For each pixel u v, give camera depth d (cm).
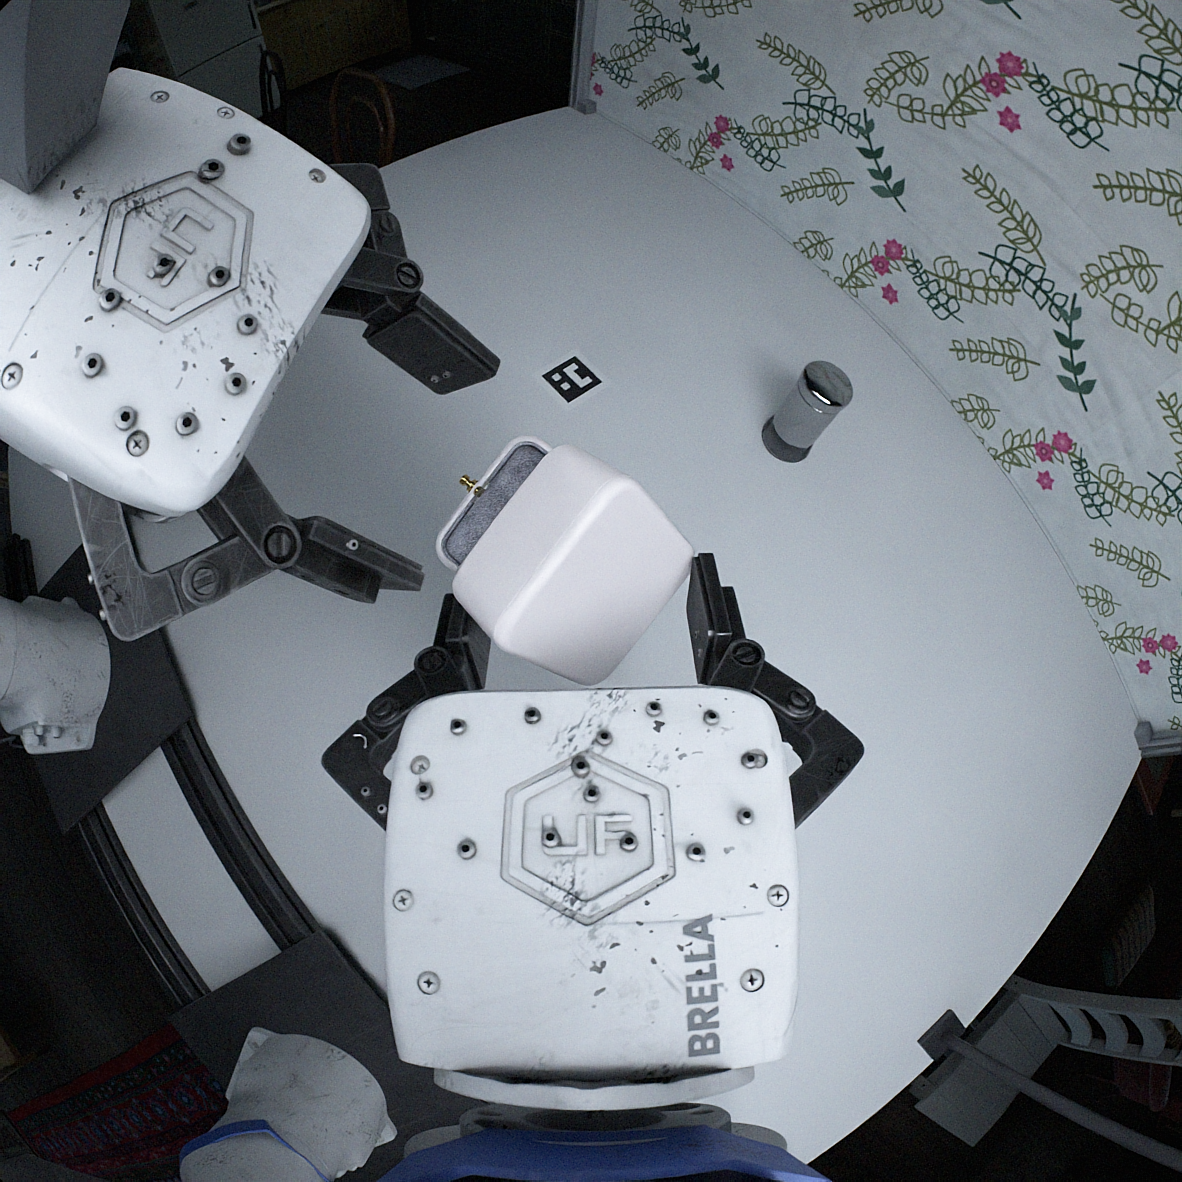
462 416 58.5
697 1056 7.9
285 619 51.3
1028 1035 81.3
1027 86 24.2
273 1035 35.1
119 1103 79.0
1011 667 56.8
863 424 63.1
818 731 15.3
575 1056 8.0
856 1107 40.9
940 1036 42.8
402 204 67.9
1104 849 140.0
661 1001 8.7
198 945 40.8
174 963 37.2
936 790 52.2
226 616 50.7
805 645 55.1
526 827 11.6
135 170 5.8
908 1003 45.2
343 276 12.3
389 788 14.3
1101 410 43.8
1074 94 20.3
